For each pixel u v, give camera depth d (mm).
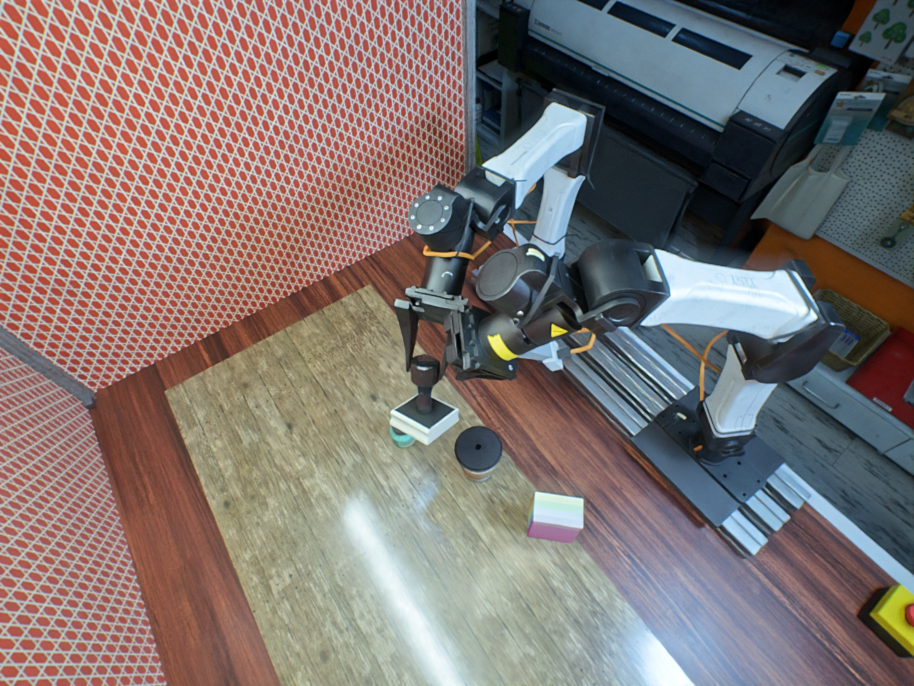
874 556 823
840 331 490
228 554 844
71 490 793
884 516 1710
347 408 999
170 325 1039
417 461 930
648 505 876
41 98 669
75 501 786
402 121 1044
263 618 784
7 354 846
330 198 1066
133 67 706
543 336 505
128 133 757
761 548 831
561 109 726
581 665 739
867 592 790
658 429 911
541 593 796
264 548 846
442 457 934
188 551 848
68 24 636
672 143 1760
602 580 805
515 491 893
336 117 946
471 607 786
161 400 1023
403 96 1004
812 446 1863
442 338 1100
